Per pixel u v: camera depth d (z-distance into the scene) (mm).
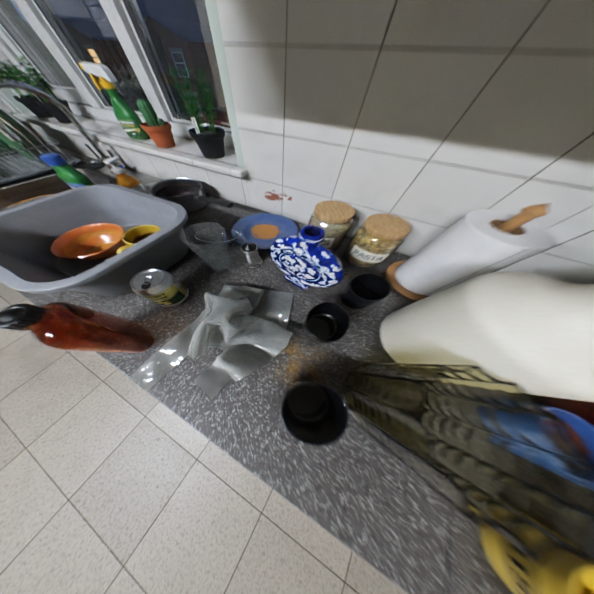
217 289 446
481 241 278
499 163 302
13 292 1332
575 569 163
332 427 253
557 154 268
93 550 657
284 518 713
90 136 709
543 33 204
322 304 353
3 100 890
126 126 667
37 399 933
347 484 248
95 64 534
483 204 358
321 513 231
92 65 537
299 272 383
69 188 876
